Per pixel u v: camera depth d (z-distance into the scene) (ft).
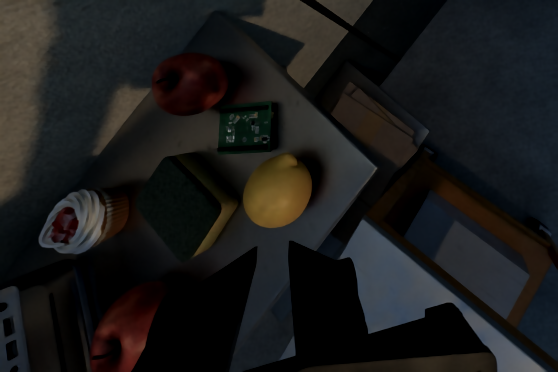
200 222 0.958
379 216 1.466
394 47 3.539
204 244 0.986
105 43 1.013
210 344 0.332
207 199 0.970
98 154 1.256
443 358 0.296
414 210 2.976
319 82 2.513
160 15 1.103
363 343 0.324
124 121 1.258
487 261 2.455
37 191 1.144
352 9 2.198
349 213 2.269
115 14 0.983
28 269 1.213
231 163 1.091
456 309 0.377
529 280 2.631
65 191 1.240
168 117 1.202
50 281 1.134
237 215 1.044
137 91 1.220
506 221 2.766
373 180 2.276
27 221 1.188
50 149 1.086
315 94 2.597
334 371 0.261
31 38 0.851
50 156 1.101
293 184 0.858
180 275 1.048
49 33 0.877
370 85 2.532
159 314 0.330
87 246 1.043
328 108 2.580
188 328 0.329
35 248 1.226
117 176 1.202
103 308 1.094
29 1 0.801
